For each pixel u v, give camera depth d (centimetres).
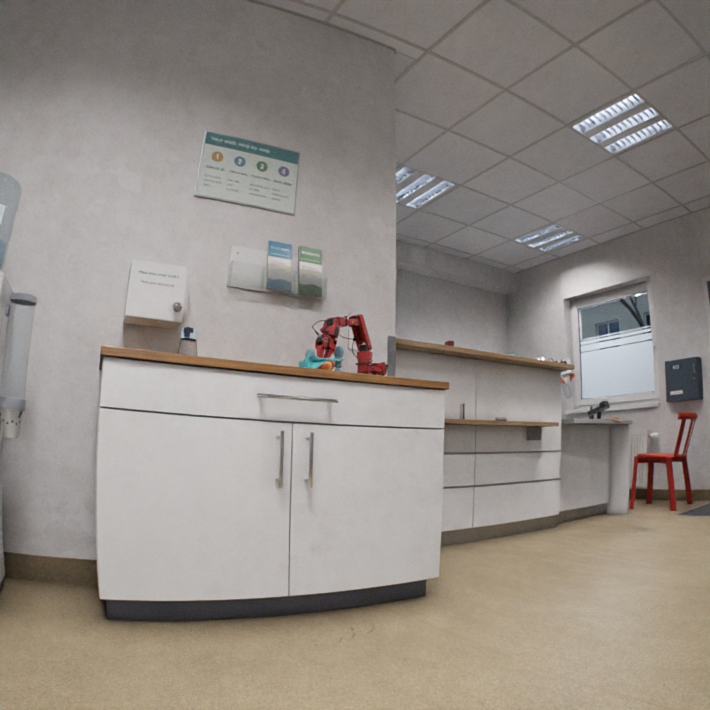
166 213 183.9
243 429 147.7
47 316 157.7
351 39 241.0
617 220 447.7
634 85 252.8
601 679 91.4
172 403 138.7
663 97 256.8
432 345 268.3
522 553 242.2
